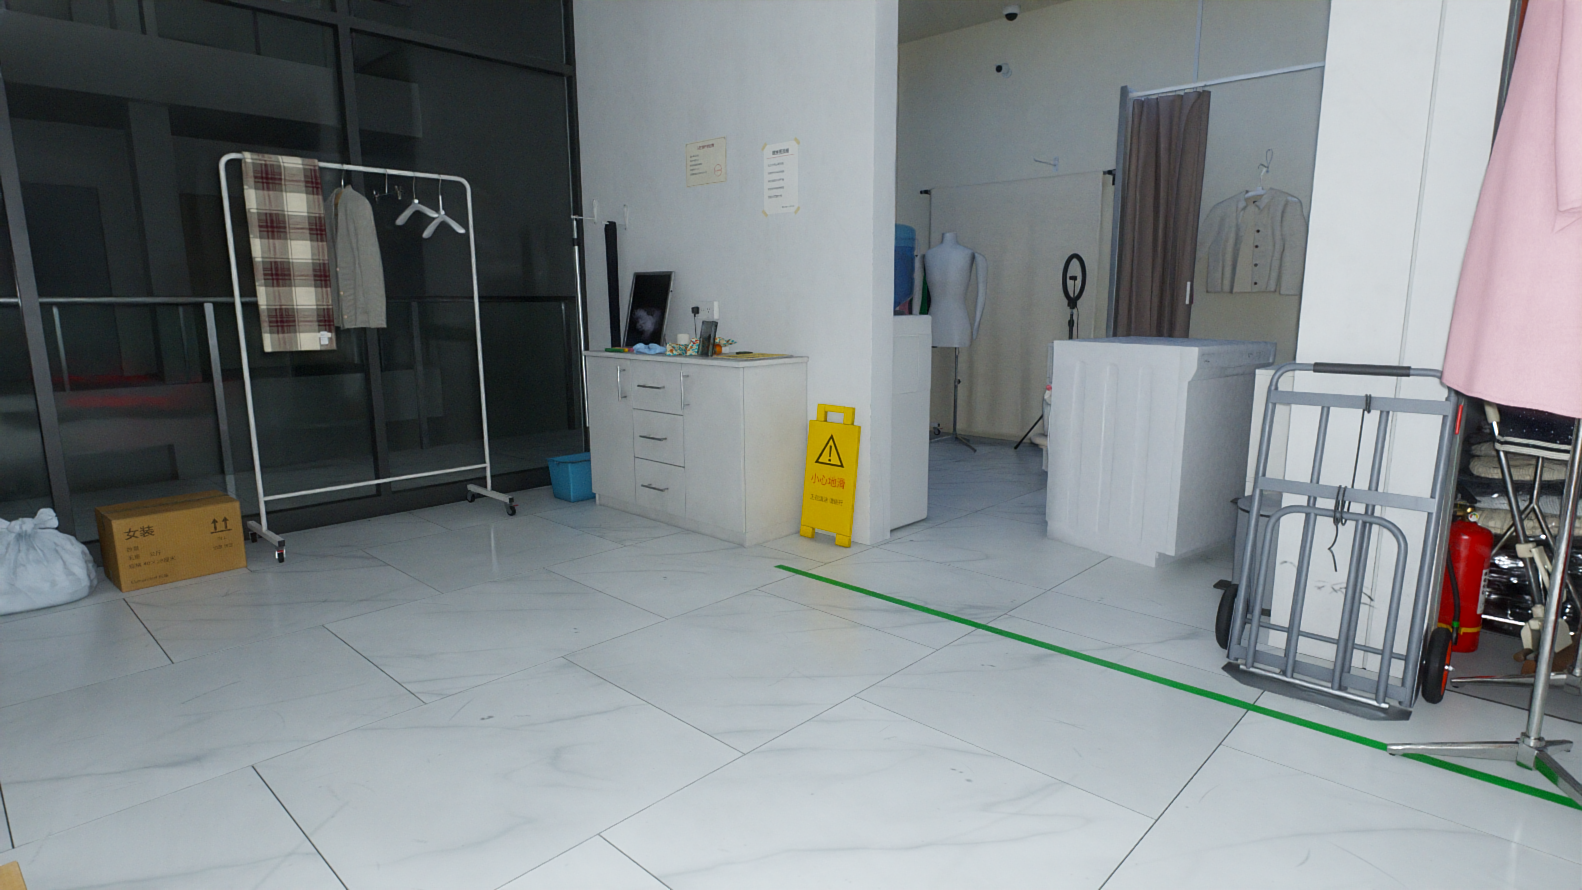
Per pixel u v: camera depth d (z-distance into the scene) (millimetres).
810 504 3711
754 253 3861
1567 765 1902
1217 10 4963
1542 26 1475
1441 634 2152
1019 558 3426
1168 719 2115
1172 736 2033
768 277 3820
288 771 1895
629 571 3279
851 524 3572
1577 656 2145
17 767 1915
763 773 1881
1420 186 2172
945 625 2728
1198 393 3170
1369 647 2289
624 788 1825
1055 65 5673
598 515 4131
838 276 3537
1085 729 2068
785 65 3587
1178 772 1879
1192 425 3177
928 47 6322
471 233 4023
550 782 1848
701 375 3600
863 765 1912
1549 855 1596
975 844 1634
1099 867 1567
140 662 2469
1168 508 3230
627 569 3304
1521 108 1502
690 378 3653
